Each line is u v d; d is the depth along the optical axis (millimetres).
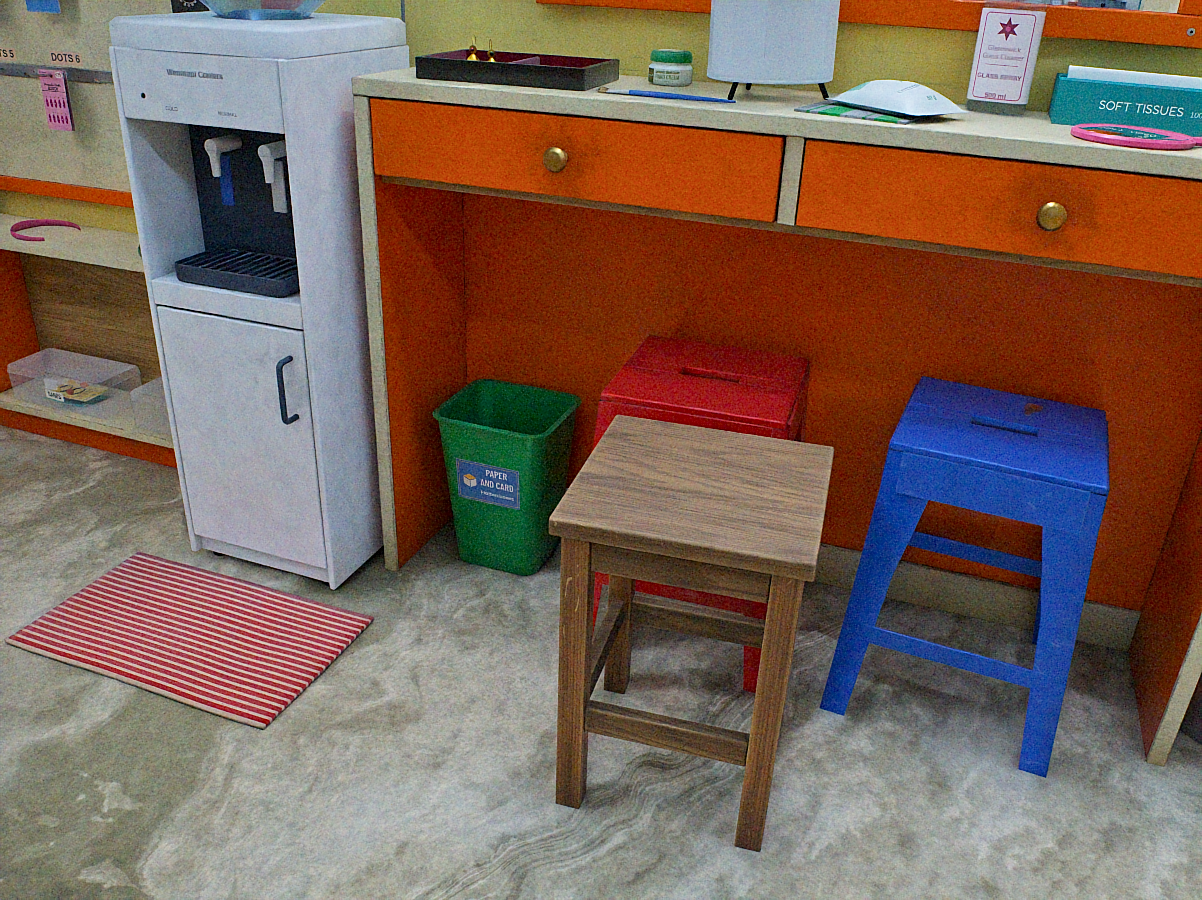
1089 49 1352
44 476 2062
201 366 1611
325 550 1688
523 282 1793
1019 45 1296
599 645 1354
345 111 1483
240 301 1527
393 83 1409
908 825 1314
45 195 2094
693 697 1528
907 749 1443
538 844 1263
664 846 1268
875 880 1232
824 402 1686
